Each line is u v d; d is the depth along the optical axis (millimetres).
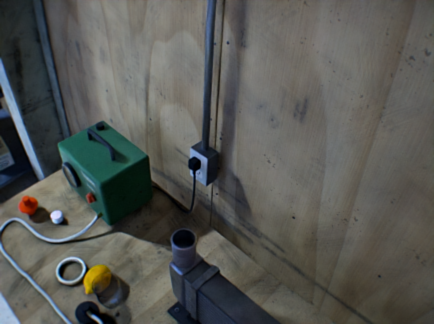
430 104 631
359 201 863
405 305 908
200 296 900
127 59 1278
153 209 1344
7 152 2369
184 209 1352
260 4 787
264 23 807
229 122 1059
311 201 980
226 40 912
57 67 1778
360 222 892
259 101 938
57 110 2032
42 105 1952
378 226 856
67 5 1404
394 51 633
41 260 1152
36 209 1304
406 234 806
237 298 876
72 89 1766
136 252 1207
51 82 1896
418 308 879
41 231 1236
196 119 1165
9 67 1687
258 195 1129
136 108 1399
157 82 1216
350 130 788
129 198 1257
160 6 1020
